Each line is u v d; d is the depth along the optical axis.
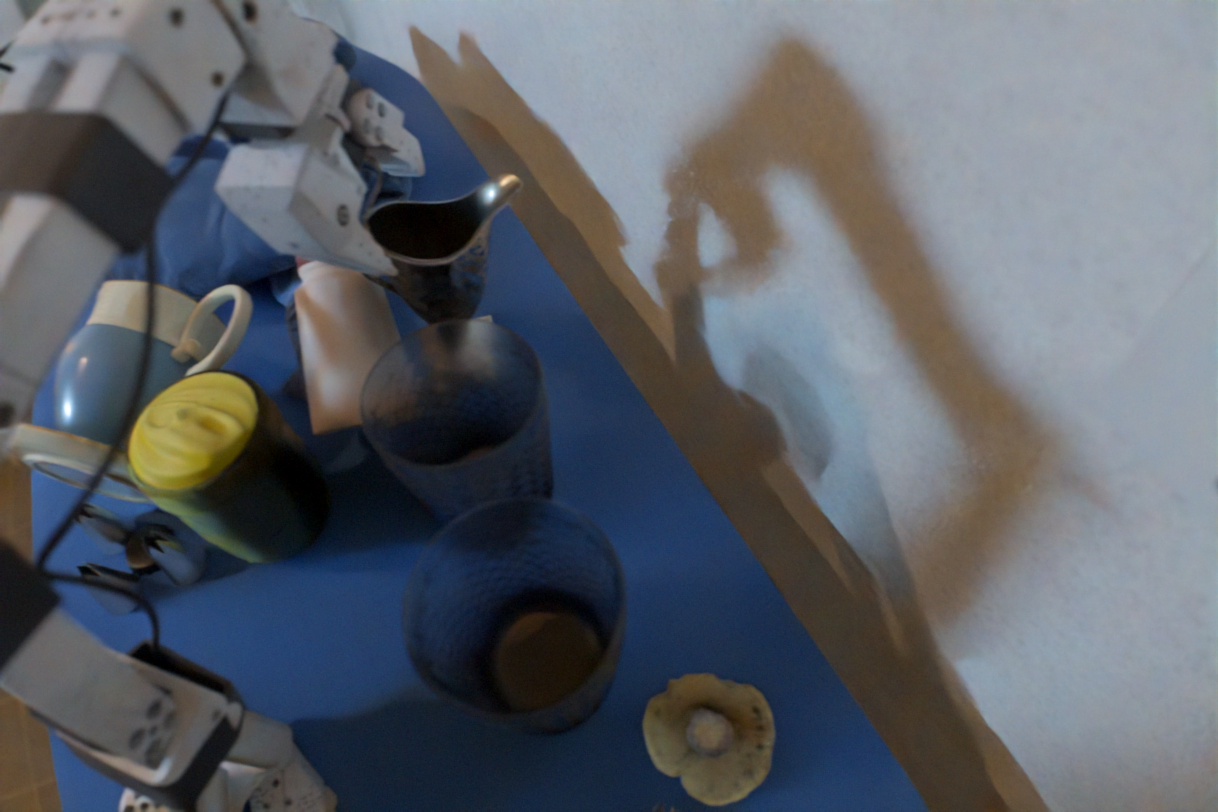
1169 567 0.185
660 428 0.389
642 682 0.306
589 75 0.423
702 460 0.540
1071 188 0.170
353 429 0.392
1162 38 0.131
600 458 0.377
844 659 0.446
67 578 0.146
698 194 0.362
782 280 0.322
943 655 0.328
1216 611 0.174
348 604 0.330
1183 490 0.164
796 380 0.351
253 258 0.399
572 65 0.441
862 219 0.253
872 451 0.314
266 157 0.221
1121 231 0.162
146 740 0.177
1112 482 0.195
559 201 0.596
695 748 0.257
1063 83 0.159
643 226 0.448
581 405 0.399
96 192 0.137
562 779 0.282
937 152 0.207
